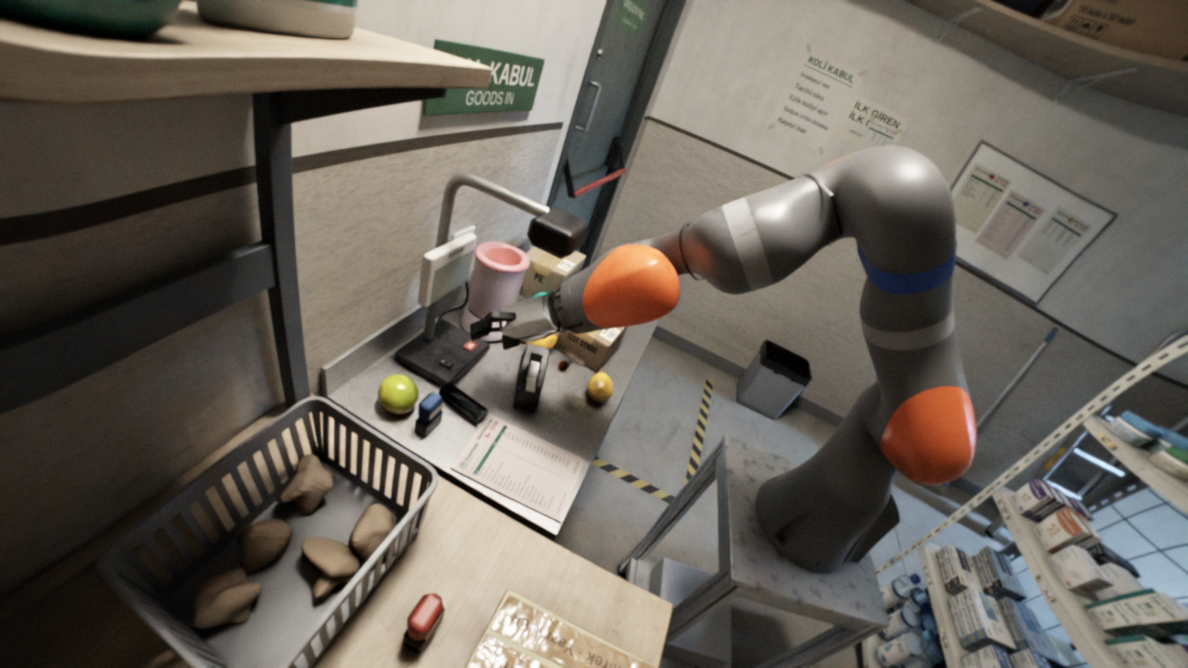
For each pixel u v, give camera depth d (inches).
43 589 13.69
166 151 13.26
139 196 13.02
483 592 20.64
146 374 16.05
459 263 32.07
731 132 82.86
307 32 9.00
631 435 80.26
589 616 21.20
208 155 14.93
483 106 31.12
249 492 20.40
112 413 15.00
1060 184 62.98
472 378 35.47
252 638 15.32
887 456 26.51
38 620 13.06
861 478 28.90
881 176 18.25
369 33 13.18
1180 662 27.12
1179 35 44.70
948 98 65.36
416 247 32.73
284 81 7.09
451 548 21.97
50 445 12.95
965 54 61.14
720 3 72.50
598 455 73.96
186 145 13.88
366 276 28.62
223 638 14.85
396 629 17.94
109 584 11.39
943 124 67.58
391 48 10.90
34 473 12.76
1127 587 32.54
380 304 31.69
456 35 25.01
